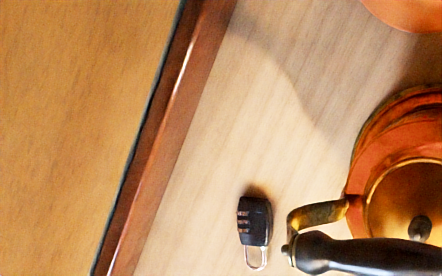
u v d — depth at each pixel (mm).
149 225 525
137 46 353
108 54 329
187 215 524
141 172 459
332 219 379
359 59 440
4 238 333
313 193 490
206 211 518
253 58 457
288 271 524
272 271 527
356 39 435
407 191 355
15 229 338
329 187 485
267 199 494
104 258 499
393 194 359
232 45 457
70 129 335
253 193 502
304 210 363
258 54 455
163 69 424
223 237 525
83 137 352
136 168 459
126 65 353
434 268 291
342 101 455
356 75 445
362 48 437
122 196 472
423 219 349
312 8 433
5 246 338
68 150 345
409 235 344
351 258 299
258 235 500
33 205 342
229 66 464
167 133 452
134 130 408
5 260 346
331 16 433
